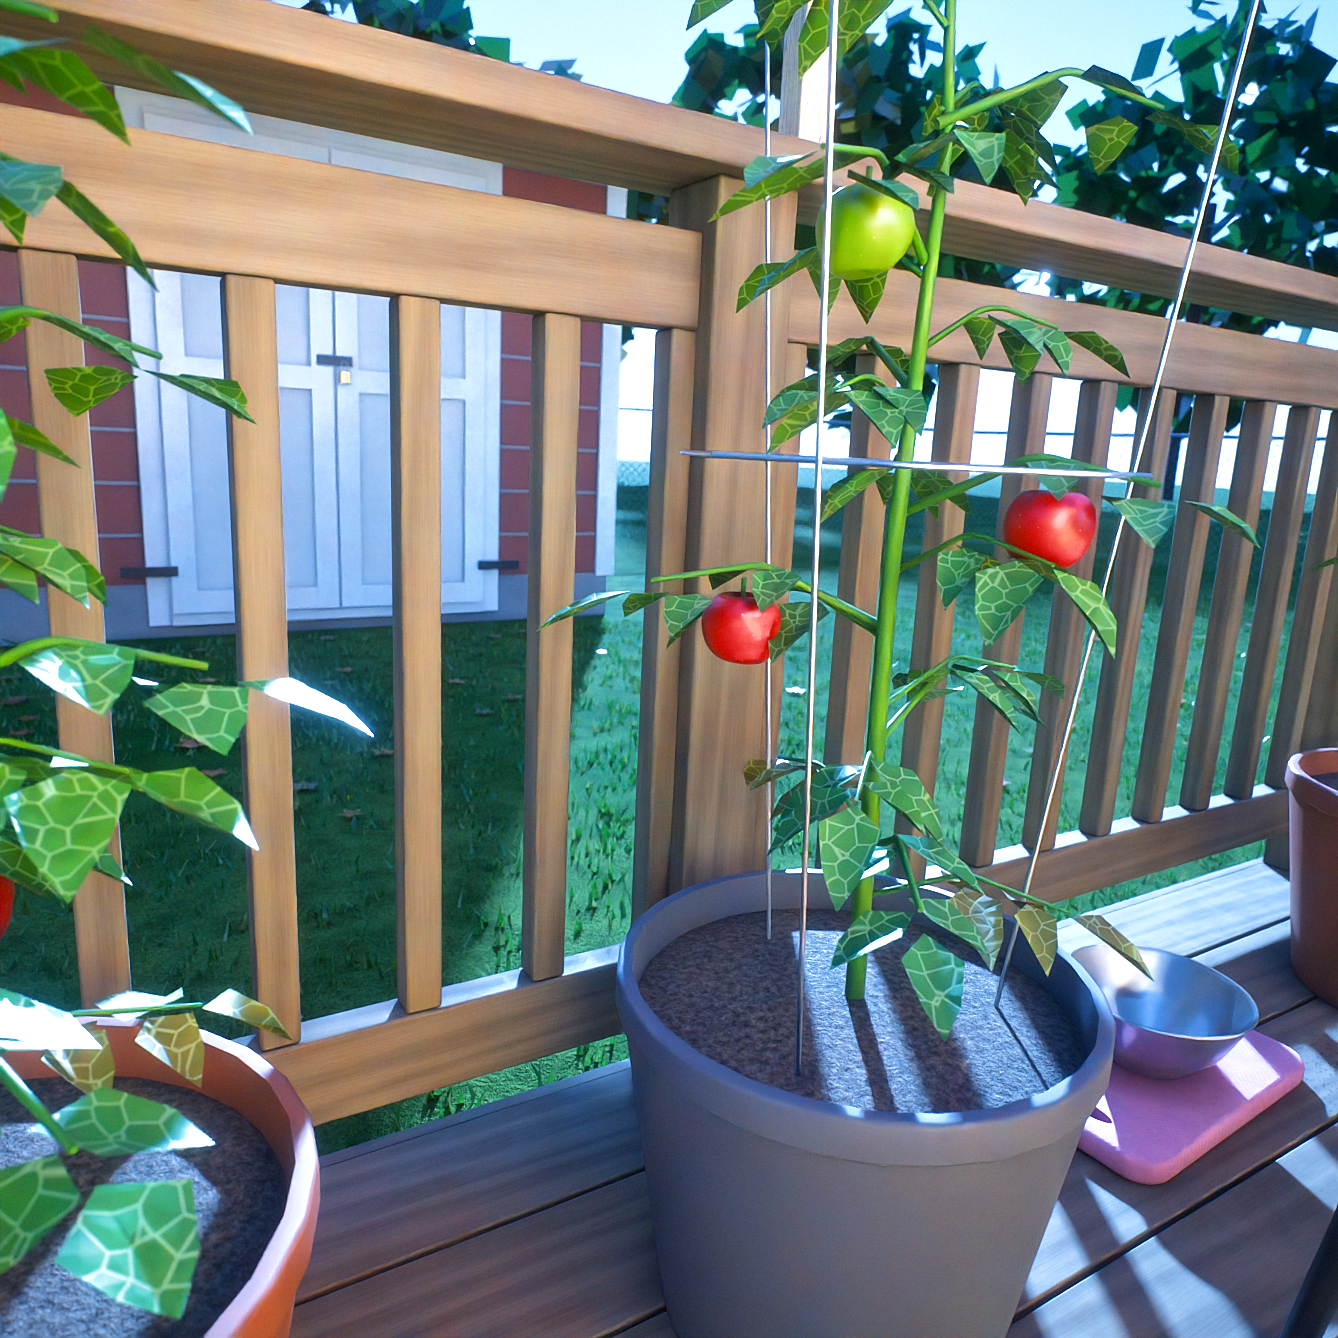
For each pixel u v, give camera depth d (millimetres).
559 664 919
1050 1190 686
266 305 731
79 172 655
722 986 805
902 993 802
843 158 582
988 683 773
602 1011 1025
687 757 989
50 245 655
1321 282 1350
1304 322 1554
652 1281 850
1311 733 1747
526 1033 981
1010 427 1207
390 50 691
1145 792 1501
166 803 435
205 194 695
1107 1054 688
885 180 556
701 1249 712
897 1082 693
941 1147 607
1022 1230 679
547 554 890
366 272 760
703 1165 681
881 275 737
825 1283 661
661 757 1001
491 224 802
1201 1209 964
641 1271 860
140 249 682
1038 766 1360
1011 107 687
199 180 691
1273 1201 979
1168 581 1446
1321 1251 753
